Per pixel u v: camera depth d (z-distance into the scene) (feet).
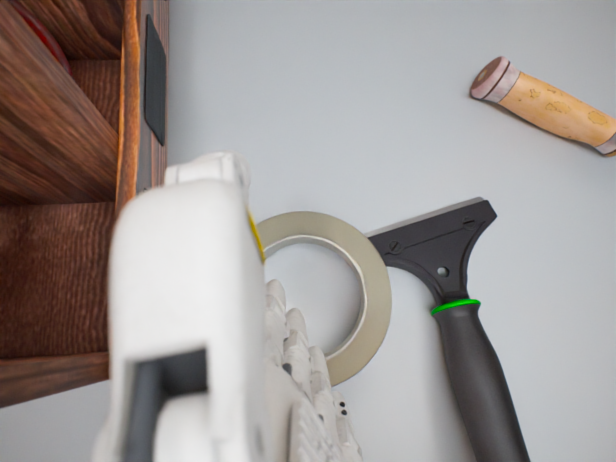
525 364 0.947
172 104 1.034
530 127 1.085
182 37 1.078
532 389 0.935
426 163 1.043
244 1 1.114
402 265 0.940
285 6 1.119
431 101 1.083
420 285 0.972
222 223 0.191
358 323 0.860
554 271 1.001
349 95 1.071
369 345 0.825
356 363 0.820
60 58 0.812
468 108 1.085
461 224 0.971
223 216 0.194
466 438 0.903
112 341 0.172
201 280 0.174
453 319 0.869
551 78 1.122
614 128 0.985
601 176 1.066
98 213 0.922
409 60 1.106
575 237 1.024
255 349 0.190
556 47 1.146
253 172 1.008
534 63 1.130
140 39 0.751
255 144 1.024
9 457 0.838
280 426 0.282
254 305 0.202
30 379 0.429
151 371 0.167
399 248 0.946
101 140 0.645
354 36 1.112
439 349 0.942
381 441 0.890
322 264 0.968
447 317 0.878
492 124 1.079
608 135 0.994
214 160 0.276
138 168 0.704
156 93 0.833
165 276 0.176
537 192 1.044
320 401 0.524
